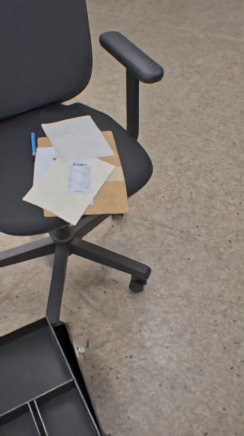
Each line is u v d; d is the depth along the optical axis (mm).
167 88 2416
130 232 1687
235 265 1567
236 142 2065
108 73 2545
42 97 1328
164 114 2242
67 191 1082
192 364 1316
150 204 1792
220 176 1901
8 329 1410
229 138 2088
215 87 2409
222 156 1996
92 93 2398
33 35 1219
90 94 2391
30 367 1086
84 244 1462
